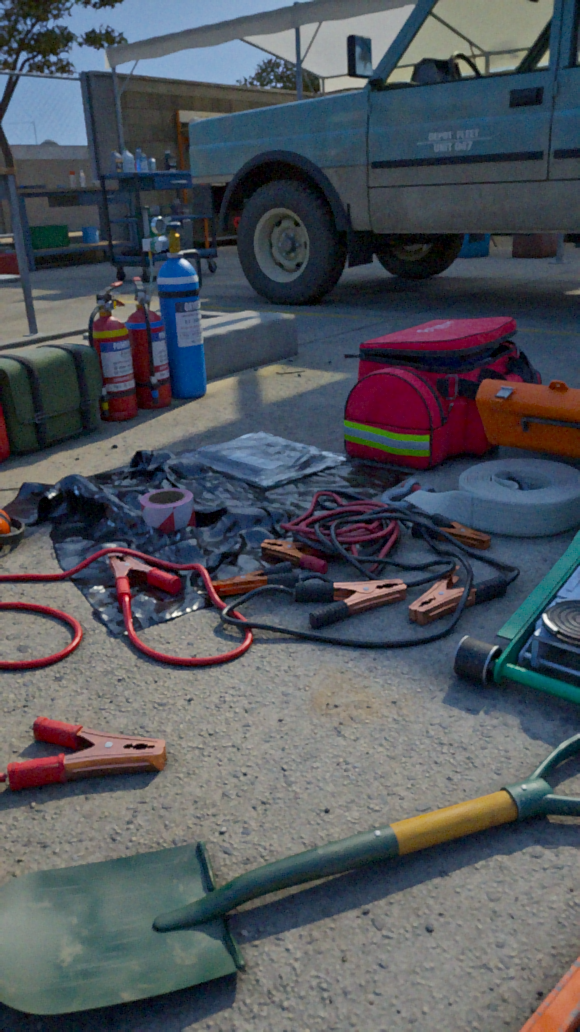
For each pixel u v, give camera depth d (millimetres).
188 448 2206
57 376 2223
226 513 1641
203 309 4931
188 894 784
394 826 814
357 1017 663
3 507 1832
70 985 669
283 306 4901
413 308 4590
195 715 1068
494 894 775
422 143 4020
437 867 810
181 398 2737
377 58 11205
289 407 2580
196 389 2731
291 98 12120
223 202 4959
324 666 1166
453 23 9802
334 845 790
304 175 4892
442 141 3950
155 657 1196
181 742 1016
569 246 8658
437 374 1926
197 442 2256
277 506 1754
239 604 1316
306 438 2247
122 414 2496
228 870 818
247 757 983
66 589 1432
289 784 935
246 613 1323
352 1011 668
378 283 5894
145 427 2428
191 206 10370
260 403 2646
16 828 884
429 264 5943
